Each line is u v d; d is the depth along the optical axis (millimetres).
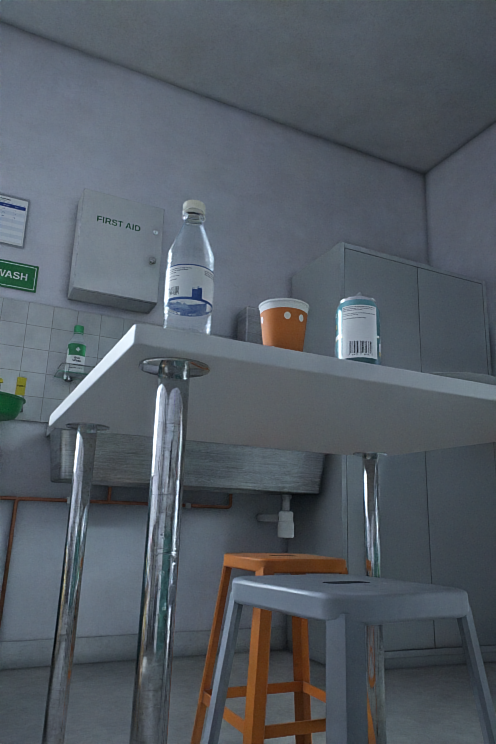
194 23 2668
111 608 2366
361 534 2416
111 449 2108
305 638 1472
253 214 3084
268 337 808
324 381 787
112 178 2776
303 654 1474
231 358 695
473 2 2529
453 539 2616
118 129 2846
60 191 2652
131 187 2809
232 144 3122
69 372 2350
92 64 2862
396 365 2692
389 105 3133
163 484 680
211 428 1208
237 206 3051
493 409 928
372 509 1467
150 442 2171
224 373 763
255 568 1250
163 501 675
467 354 2903
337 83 2991
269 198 3151
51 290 2537
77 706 1754
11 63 2684
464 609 701
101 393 908
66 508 2373
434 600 673
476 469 2764
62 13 2647
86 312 2572
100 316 2596
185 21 2660
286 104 3147
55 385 2448
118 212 2584
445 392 831
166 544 664
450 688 2100
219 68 2919
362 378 772
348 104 3134
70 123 2745
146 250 2603
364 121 3259
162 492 678
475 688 713
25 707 1736
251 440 1360
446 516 2627
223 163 3070
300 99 3108
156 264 2609
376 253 2787
